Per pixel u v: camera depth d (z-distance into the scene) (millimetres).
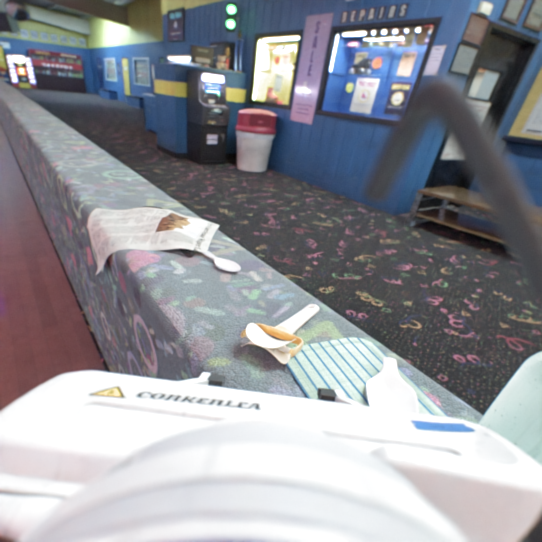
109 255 682
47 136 1623
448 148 3924
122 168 1207
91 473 111
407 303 2184
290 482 58
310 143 4722
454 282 2526
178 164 5206
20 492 105
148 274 571
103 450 112
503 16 3109
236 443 75
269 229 3117
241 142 5073
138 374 738
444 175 4177
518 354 1826
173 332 463
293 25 4466
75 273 1365
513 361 1768
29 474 111
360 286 2323
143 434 122
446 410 374
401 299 2222
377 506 58
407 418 169
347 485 60
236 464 62
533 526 77
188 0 6343
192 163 5376
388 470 82
